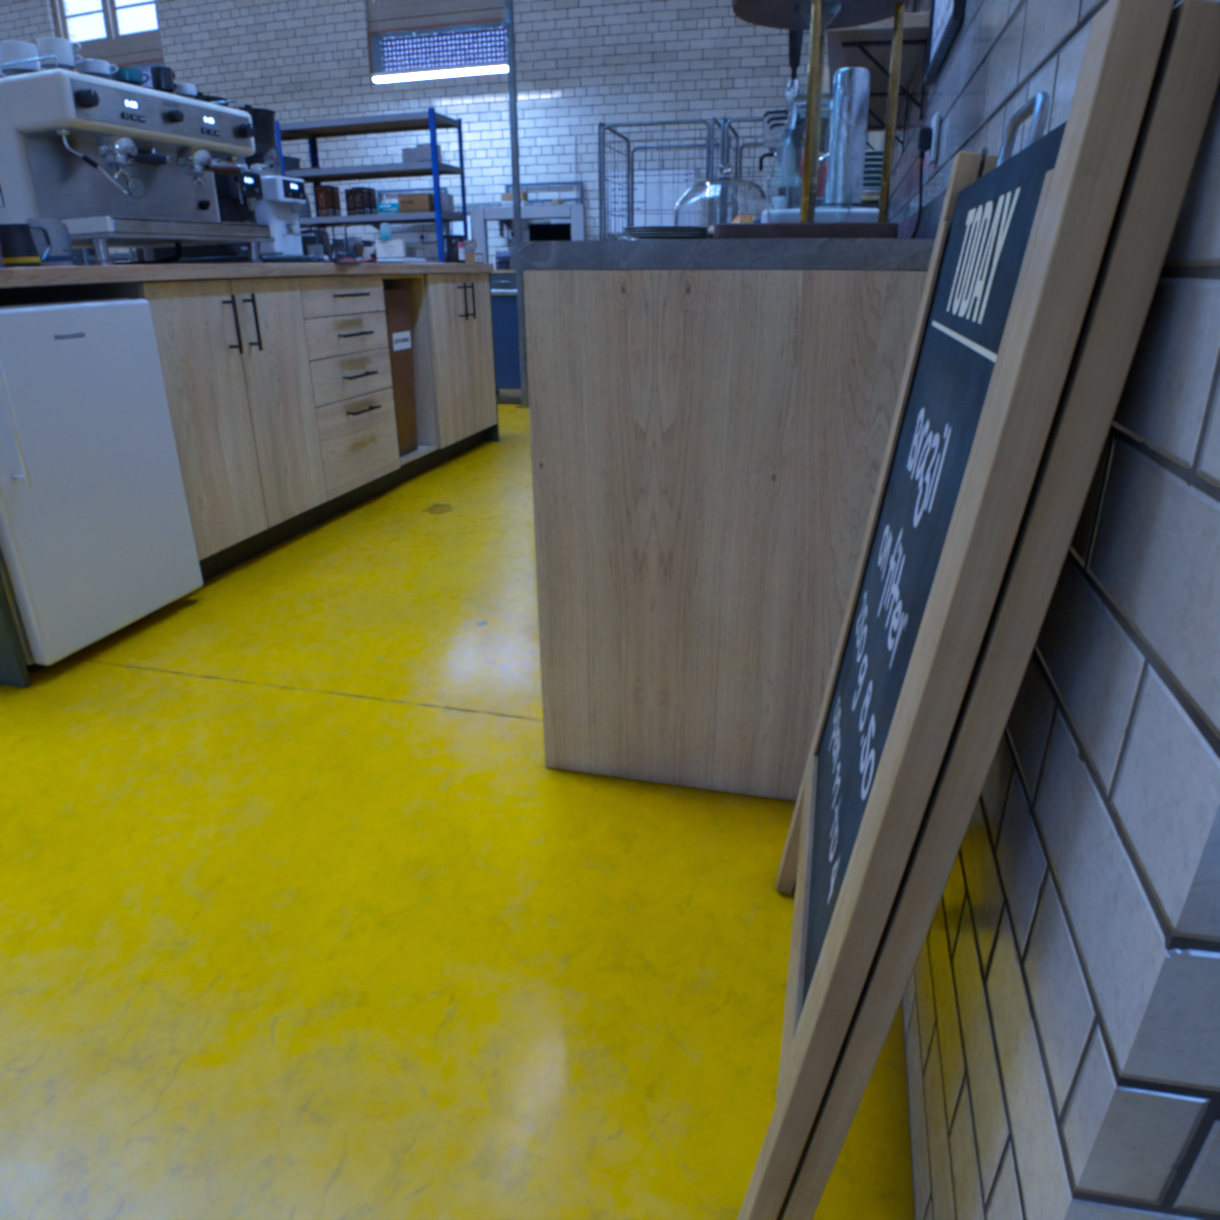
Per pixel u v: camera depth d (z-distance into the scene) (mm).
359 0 8220
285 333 2676
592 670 1461
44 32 9141
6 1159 843
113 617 2055
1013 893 590
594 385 1270
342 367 3015
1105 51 348
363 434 3199
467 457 4165
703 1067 968
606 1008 1050
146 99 2146
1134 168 366
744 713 1419
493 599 2369
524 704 1797
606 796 1482
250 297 2493
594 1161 861
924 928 543
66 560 1903
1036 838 549
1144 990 356
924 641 507
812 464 1233
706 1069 965
